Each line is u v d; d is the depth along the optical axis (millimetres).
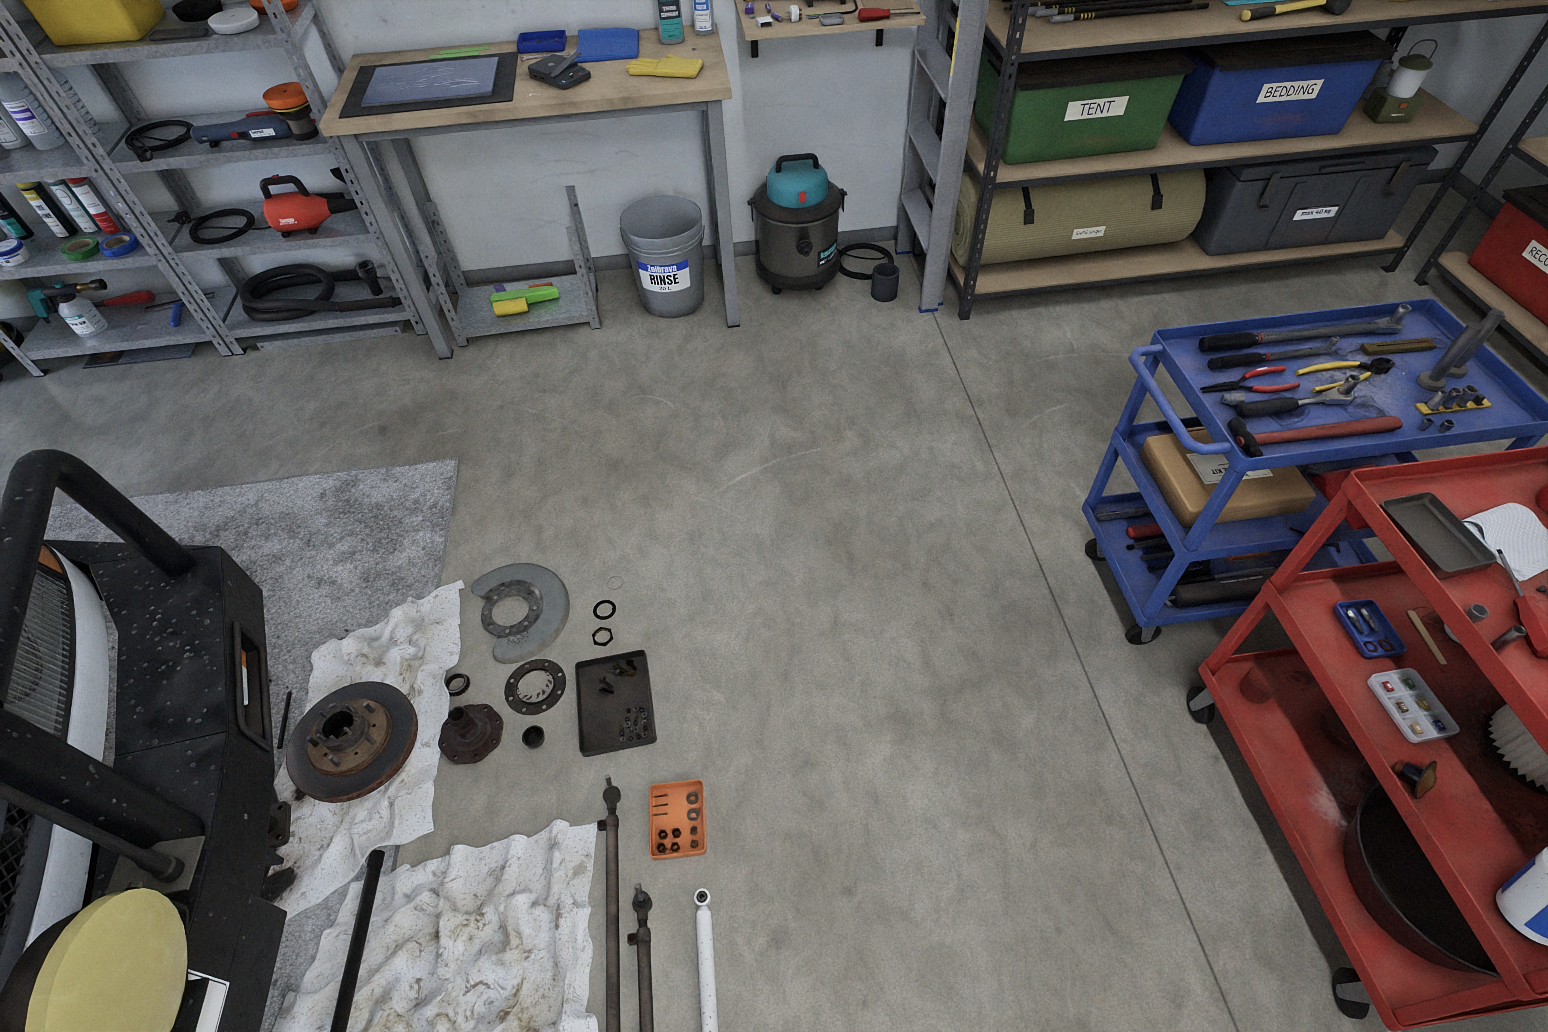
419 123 2355
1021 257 3031
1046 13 2485
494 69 2495
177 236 2825
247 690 1348
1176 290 3157
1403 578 1649
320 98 2451
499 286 3146
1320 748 1776
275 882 1852
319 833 1920
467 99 2386
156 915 911
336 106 2394
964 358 2942
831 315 3128
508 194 3068
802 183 2877
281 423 2842
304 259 3159
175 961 930
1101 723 2038
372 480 2648
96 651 1247
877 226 3385
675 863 1857
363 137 2398
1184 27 2409
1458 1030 1606
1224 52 2568
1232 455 1561
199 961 1034
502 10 2600
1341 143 2733
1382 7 2456
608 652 2214
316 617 2314
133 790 986
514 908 1778
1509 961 1186
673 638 2236
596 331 3113
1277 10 2416
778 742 2034
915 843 1868
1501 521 1310
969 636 2209
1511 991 1189
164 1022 903
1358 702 1482
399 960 1729
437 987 1702
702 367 2958
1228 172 2912
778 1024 1650
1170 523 1814
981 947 1727
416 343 3103
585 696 2128
